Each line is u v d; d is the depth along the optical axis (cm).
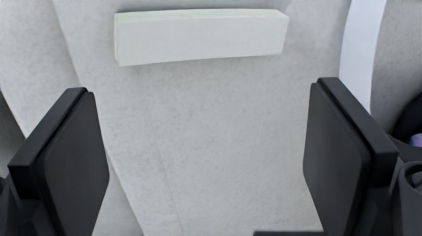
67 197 7.2
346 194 6.9
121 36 17.8
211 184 30.2
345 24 24.6
